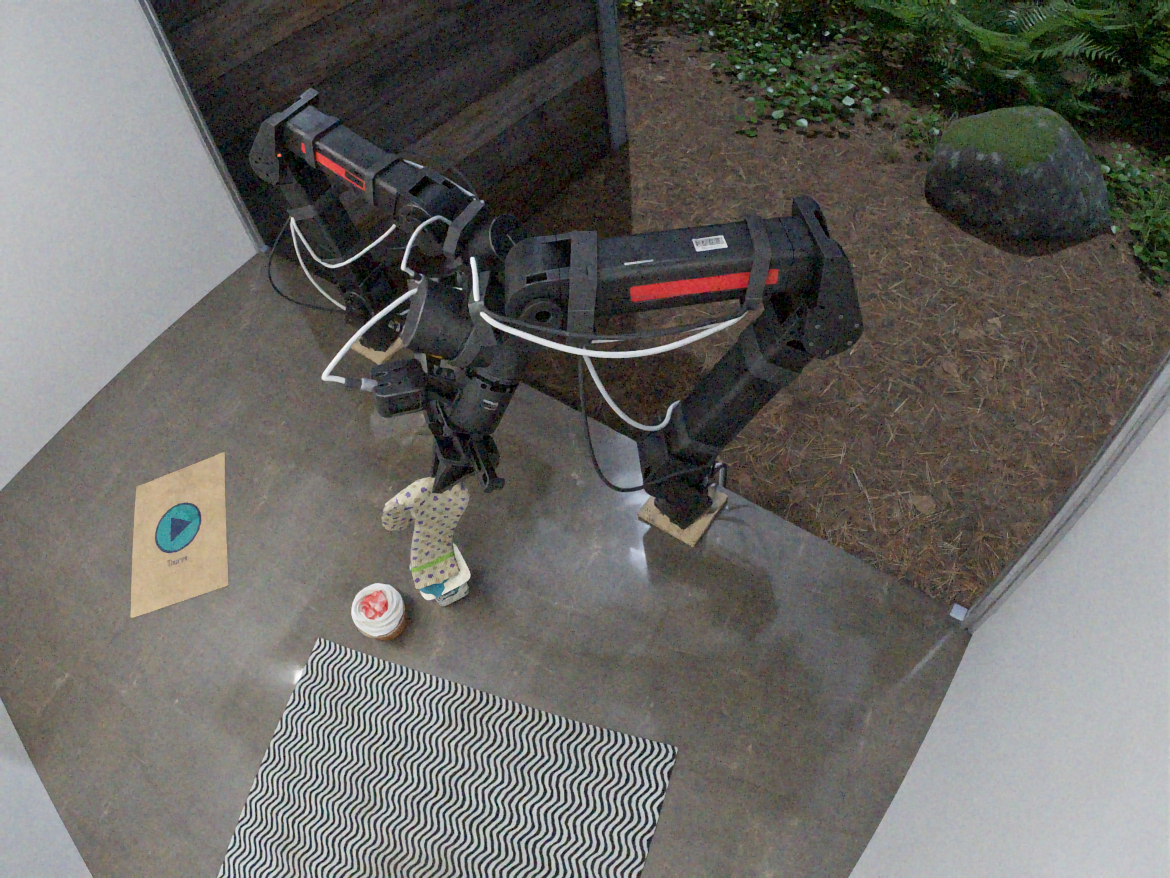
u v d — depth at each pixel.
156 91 0.985
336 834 0.658
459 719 0.733
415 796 0.682
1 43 0.760
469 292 0.562
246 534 0.914
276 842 0.652
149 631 0.829
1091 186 2.186
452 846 0.645
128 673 0.791
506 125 2.240
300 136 0.760
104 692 0.774
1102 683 0.295
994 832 0.322
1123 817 0.209
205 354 1.162
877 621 0.748
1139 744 0.226
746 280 0.543
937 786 0.498
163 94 0.999
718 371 0.682
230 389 1.096
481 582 0.837
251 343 1.162
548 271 0.526
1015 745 0.376
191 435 1.043
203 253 1.228
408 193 0.767
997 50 2.584
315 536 0.901
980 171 2.162
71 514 0.971
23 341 0.971
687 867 0.613
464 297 0.563
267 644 0.808
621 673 0.750
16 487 1.024
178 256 1.183
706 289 0.547
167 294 1.198
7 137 0.816
